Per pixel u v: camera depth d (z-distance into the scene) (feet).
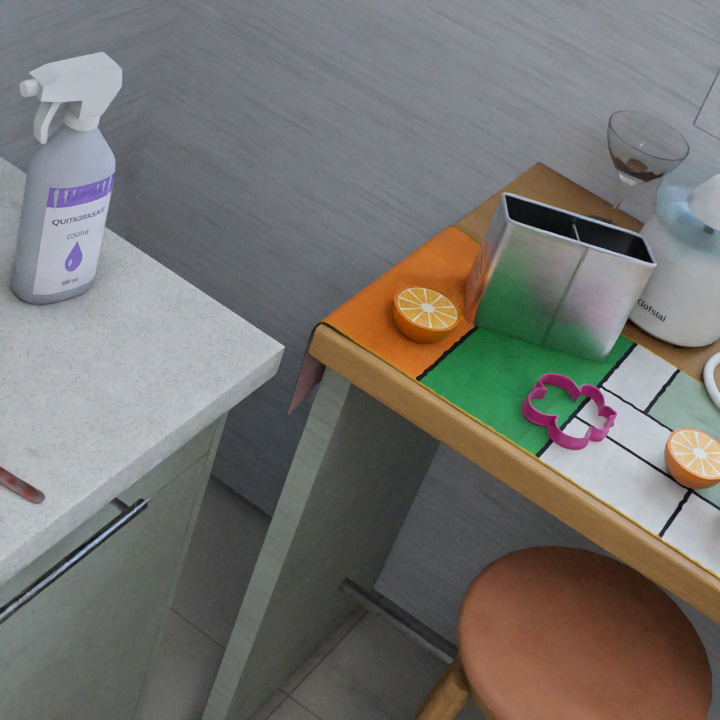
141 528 4.699
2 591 3.957
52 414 3.966
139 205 7.342
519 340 4.777
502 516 6.898
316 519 5.541
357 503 6.030
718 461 4.372
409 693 7.188
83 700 5.238
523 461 4.295
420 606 7.547
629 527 4.191
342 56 6.161
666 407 4.717
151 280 4.573
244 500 7.945
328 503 5.560
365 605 6.722
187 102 6.811
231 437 7.781
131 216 7.416
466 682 4.830
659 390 4.783
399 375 4.449
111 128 6.724
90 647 4.948
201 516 7.754
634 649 4.949
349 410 5.008
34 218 4.083
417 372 4.482
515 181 5.633
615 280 4.572
